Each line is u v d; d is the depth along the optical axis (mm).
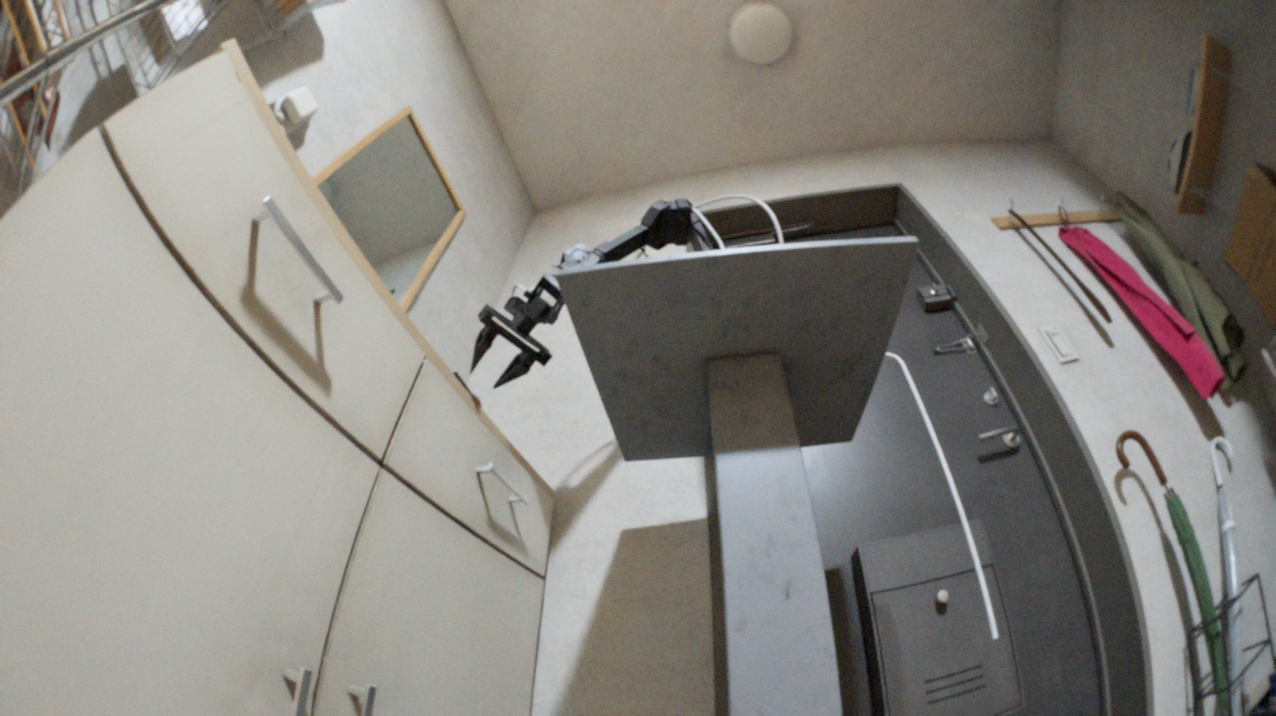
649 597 739
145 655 127
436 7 1201
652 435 732
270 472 302
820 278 480
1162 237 701
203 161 243
